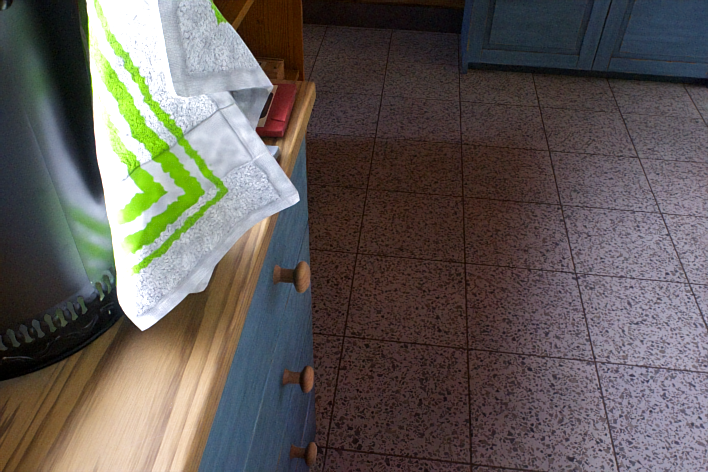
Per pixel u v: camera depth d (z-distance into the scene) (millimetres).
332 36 2827
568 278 1701
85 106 391
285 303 755
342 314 1590
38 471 381
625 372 1471
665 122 2321
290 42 1612
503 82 2531
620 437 1344
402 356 1494
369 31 2875
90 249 423
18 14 322
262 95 401
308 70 2577
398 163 2092
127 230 390
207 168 391
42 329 417
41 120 355
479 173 2058
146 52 340
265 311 639
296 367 895
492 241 1808
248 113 413
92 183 409
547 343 1532
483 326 1569
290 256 761
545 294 1655
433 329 1559
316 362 1477
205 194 401
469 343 1528
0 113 332
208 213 410
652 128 2288
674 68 2441
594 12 2335
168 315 476
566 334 1554
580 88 2505
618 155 2152
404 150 2151
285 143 654
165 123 362
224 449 520
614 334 1557
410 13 2839
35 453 390
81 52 385
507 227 1856
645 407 1401
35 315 411
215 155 389
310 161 2092
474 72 2591
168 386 428
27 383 428
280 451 822
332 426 1351
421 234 1826
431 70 2597
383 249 1774
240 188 413
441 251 1773
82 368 438
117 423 406
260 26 1592
